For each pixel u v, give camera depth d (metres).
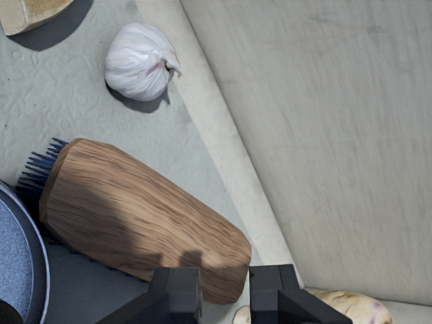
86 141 0.215
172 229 0.260
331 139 0.343
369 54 0.278
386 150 0.321
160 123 0.310
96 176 0.216
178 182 0.326
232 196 0.384
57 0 0.211
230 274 0.309
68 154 0.207
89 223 0.212
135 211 0.236
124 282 0.282
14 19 0.203
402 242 0.374
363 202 0.369
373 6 0.255
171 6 0.320
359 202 0.371
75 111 0.252
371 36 0.269
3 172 0.215
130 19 0.286
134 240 0.236
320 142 0.351
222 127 0.372
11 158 0.219
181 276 0.127
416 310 0.413
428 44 0.251
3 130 0.215
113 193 0.224
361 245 0.406
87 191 0.212
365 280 0.438
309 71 0.312
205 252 0.285
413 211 0.345
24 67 0.224
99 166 0.218
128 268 0.235
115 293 0.276
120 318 0.106
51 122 0.239
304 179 0.389
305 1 0.277
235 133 0.388
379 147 0.323
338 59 0.293
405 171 0.324
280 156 0.386
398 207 0.351
